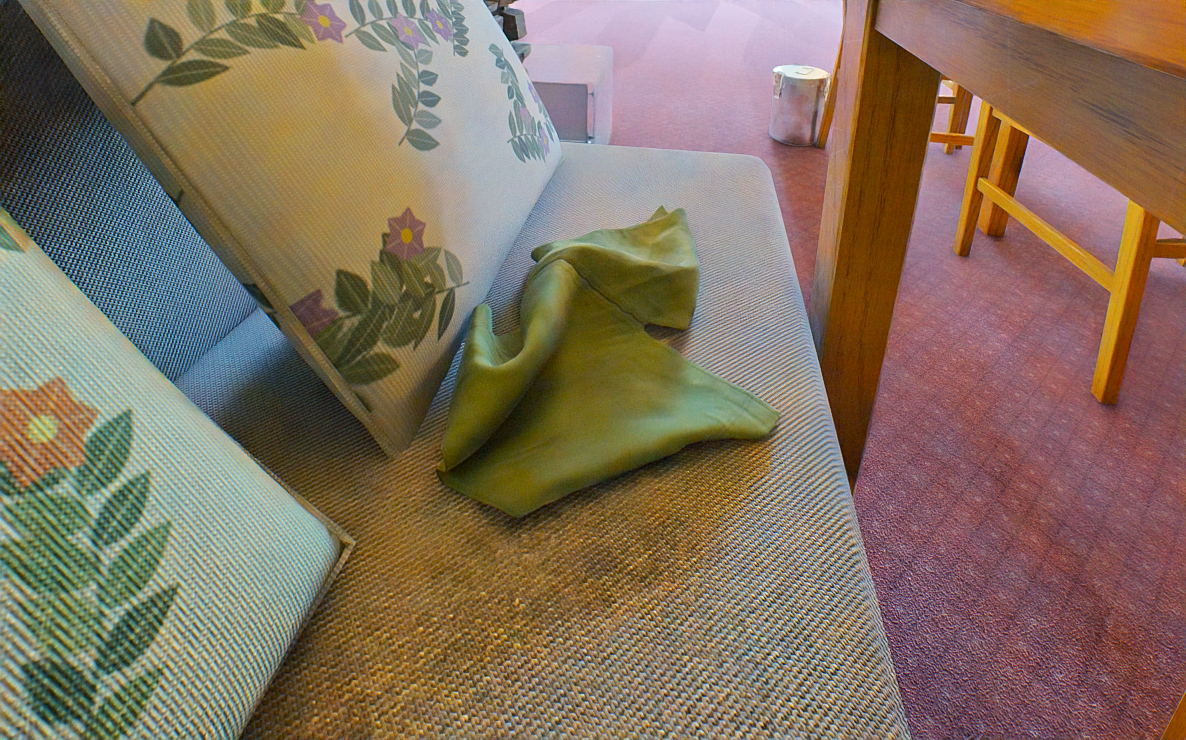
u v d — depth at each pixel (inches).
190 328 16.15
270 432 12.75
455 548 10.45
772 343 16.74
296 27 13.02
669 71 113.02
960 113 74.59
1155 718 20.79
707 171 27.87
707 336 16.56
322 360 11.82
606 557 10.47
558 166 27.44
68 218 13.12
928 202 62.83
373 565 10.08
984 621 24.14
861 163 16.70
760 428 13.50
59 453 6.42
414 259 13.50
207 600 7.18
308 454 12.19
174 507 7.32
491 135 18.55
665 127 83.11
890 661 9.73
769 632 9.57
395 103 14.69
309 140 12.33
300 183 11.97
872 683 9.11
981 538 27.69
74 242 13.24
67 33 10.37
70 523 6.19
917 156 16.47
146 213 15.11
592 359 15.20
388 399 12.27
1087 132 6.76
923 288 47.75
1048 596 25.09
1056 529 28.10
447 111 16.57
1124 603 24.75
